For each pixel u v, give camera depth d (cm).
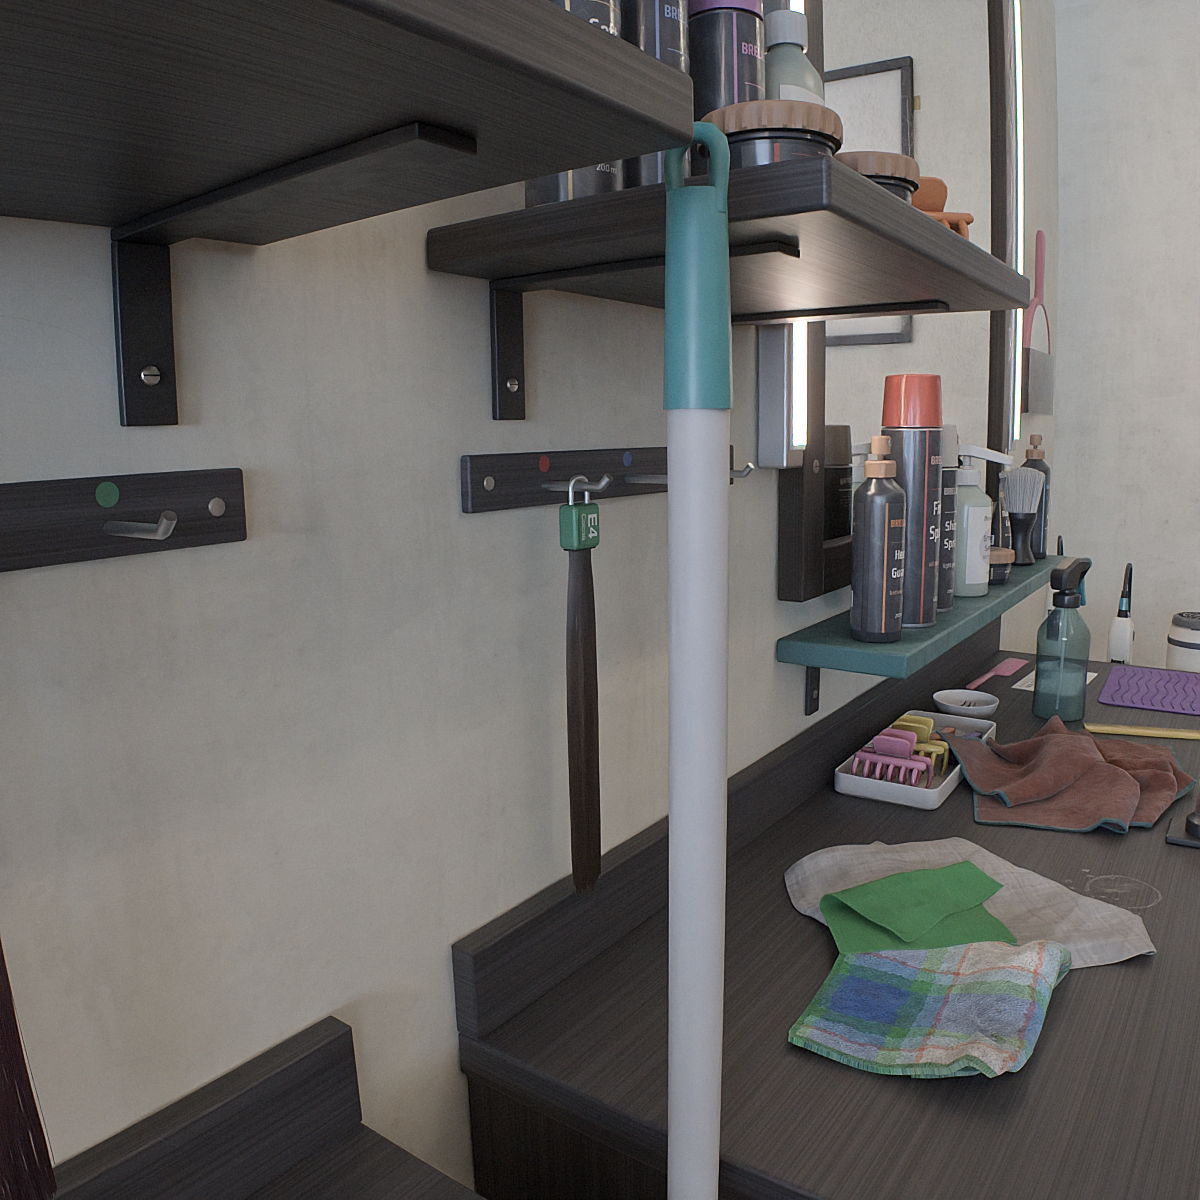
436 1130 55.5
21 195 29.0
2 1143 30.9
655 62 25.7
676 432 34.4
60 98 20.9
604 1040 55.0
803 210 36.5
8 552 32.6
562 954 61.1
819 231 40.2
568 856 64.0
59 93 20.6
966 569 105.4
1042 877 70.7
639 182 50.9
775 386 78.3
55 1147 36.1
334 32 18.7
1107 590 183.3
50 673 35.2
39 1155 31.9
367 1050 50.5
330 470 45.4
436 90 22.5
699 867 36.9
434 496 51.1
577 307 59.5
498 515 55.4
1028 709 118.9
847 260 47.2
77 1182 35.0
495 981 55.8
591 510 55.4
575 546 54.8
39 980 35.4
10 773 34.2
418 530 50.4
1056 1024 54.5
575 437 60.5
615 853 66.9
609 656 65.8
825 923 67.2
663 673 71.7
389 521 48.7
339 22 18.2
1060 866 75.4
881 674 81.1
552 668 60.8
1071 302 178.7
